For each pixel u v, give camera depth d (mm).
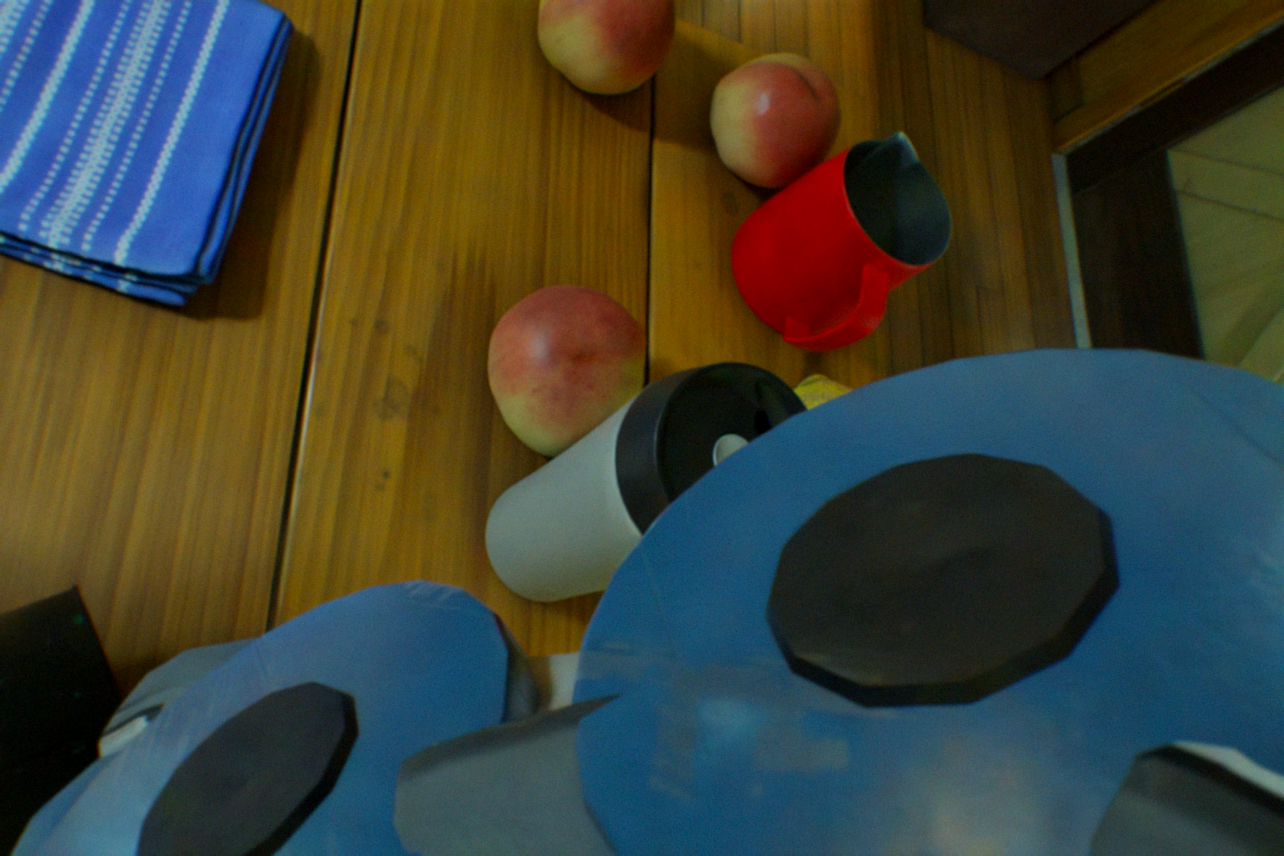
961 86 2025
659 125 577
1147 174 1929
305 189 455
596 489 331
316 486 420
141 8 428
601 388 423
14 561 358
